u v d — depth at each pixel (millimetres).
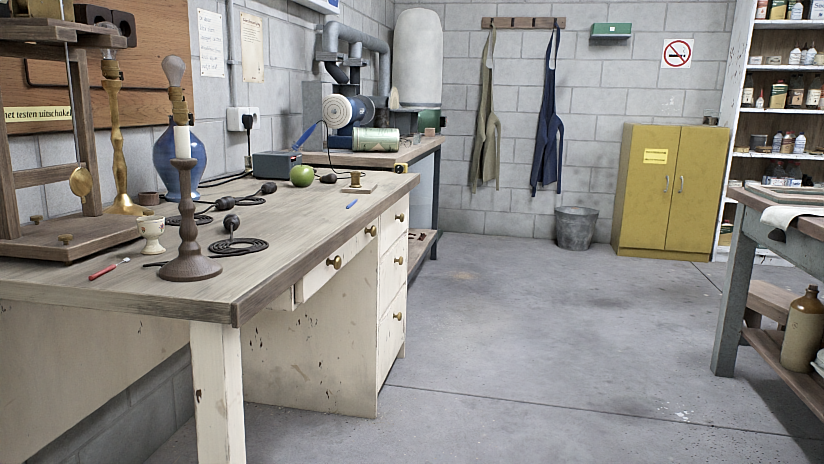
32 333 1212
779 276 3702
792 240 1763
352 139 2506
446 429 1895
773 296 2548
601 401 2098
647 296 3251
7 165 951
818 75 3732
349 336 1889
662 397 2139
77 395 1354
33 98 1187
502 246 4270
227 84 2002
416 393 2120
